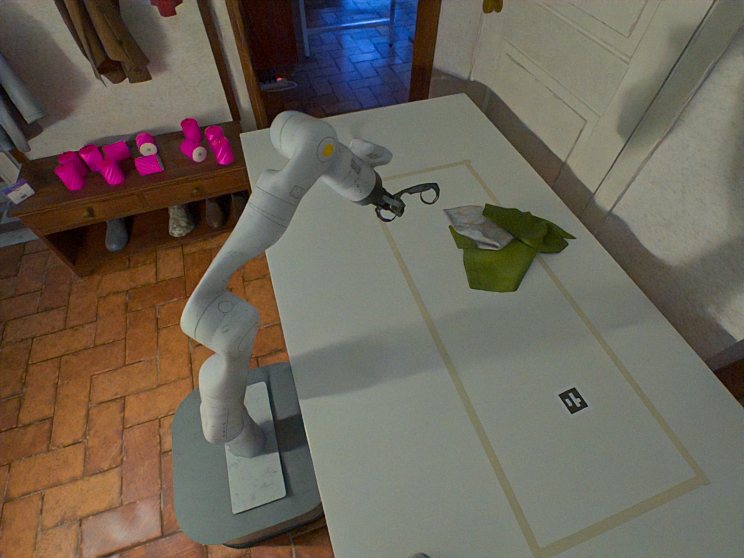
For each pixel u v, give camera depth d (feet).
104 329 5.641
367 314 3.059
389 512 2.262
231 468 3.638
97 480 4.460
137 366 5.302
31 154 5.531
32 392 5.077
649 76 3.090
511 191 3.902
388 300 3.136
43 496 4.359
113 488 4.413
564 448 2.467
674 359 2.825
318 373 2.771
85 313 5.801
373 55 10.680
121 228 6.185
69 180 5.039
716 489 2.317
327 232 3.573
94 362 5.334
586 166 3.957
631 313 3.059
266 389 4.092
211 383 2.263
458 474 2.382
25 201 5.047
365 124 4.595
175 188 5.495
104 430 4.797
